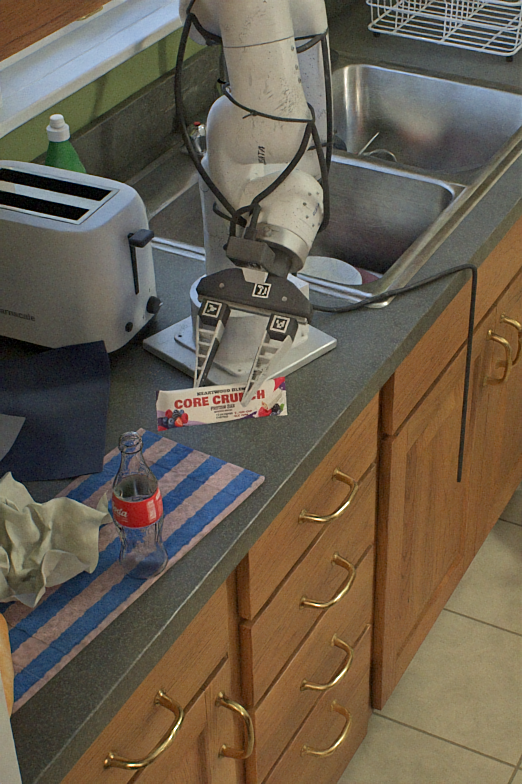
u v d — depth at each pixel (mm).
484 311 2258
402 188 2253
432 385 2124
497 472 2648
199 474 1602
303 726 1984
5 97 1963
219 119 1540
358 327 1870
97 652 1378
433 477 2252
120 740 1443
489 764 2409
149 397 1733
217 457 1635
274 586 1728
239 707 1650
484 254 2082
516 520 2939
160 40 2290
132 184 2201
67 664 1364
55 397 1728
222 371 1758
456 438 2315
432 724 2481
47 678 1343
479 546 2668
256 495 1579
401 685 2556
